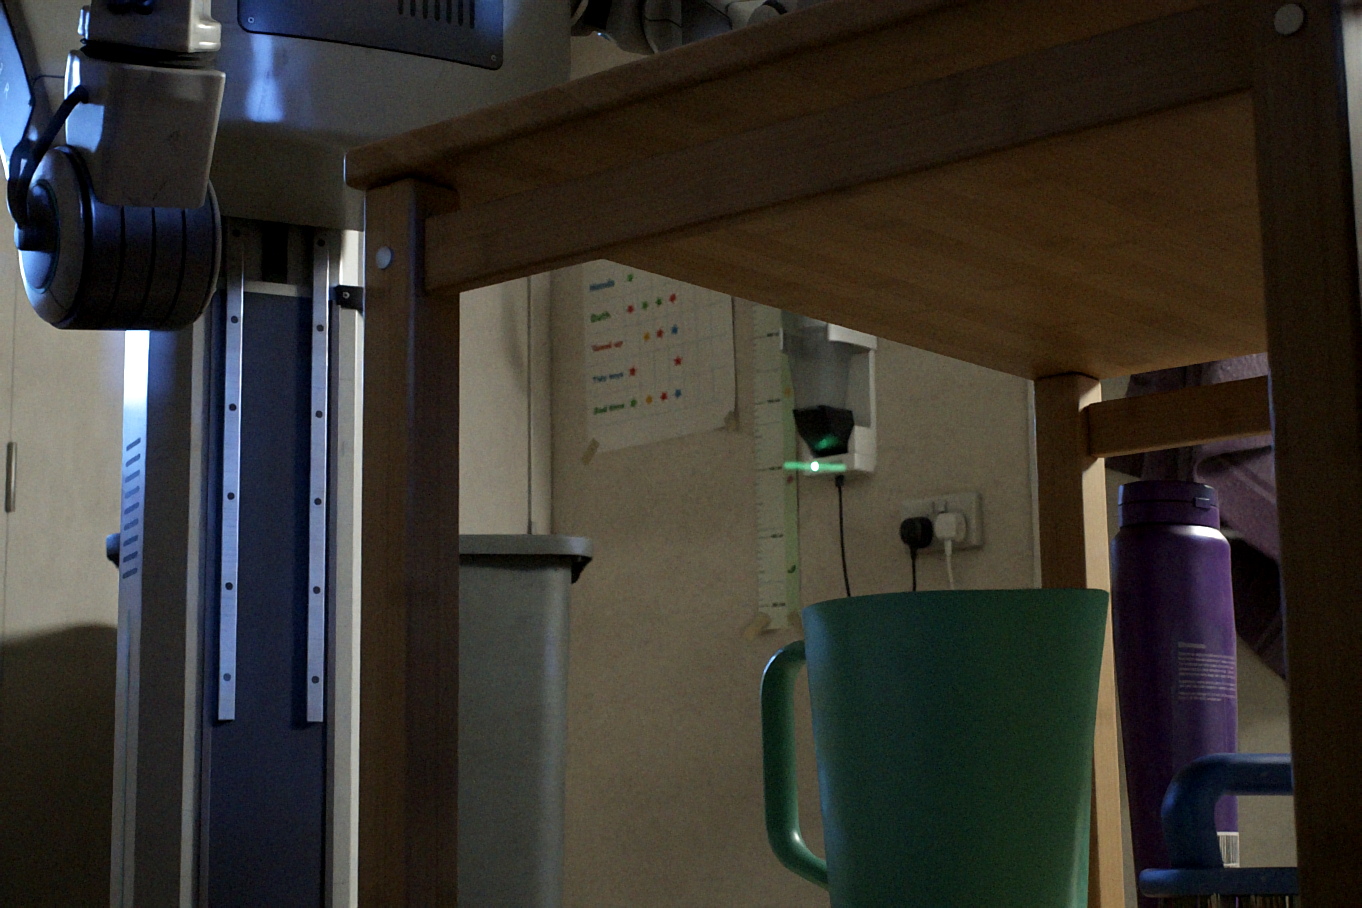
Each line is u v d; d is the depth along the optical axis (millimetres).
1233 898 963
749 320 3431
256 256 1570
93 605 2973
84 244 1163
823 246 997
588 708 3544
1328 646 621
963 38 750
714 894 3340
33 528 2919
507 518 3571
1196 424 1211
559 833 2438
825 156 763
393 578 865
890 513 3221
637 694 3483
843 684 837
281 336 1563
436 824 855
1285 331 641
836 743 840
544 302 3690
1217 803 1110
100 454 3010
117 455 3031
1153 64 686
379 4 1415
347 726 1540
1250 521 2738
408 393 873
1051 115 707
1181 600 1114
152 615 1511
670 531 3481
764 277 1047
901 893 816
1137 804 1106
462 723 2424
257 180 1462
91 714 2951
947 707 816
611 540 3556
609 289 3621
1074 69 704
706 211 794
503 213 859
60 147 1197
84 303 1177
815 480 3314
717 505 3427
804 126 770
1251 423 1190
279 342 1561
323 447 1560
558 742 2448
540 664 2449
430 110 1422
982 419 3141
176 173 1179
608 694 3521
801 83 791
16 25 1258
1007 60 720
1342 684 617
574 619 3586
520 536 2446
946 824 812
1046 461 1256
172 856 1478
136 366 1570
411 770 849
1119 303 1104
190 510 1516
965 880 809
